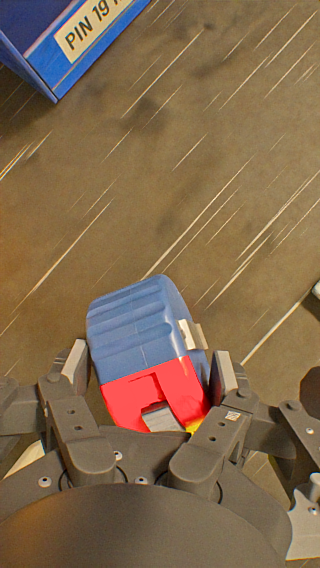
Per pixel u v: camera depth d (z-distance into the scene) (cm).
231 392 17.6
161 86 29.3
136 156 28.9
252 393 17.6
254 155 27.1
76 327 28.1
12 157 31.2
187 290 26.8
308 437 15.1
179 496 8.8
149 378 19.7
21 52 30.9
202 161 27.8
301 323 25.0
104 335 20.3
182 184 27.9
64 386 17.1
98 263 28.4
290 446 16.7
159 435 15.0
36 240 29.7
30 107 31.5
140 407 19.9
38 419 17.2
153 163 28.6
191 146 28.2
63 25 26.6
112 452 12.5
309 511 12.8
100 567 7.1
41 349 28.4
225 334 25.9
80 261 28.7
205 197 27.4
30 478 12.4
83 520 8.1
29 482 12.3
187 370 19.2
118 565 7.1
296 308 25.2
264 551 8.7
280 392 24.7
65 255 29.0
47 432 15.8
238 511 11.8
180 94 28.9
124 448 14.1
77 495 8.8
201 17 29.5
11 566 7.6
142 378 19.8
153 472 13.1
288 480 15.7
